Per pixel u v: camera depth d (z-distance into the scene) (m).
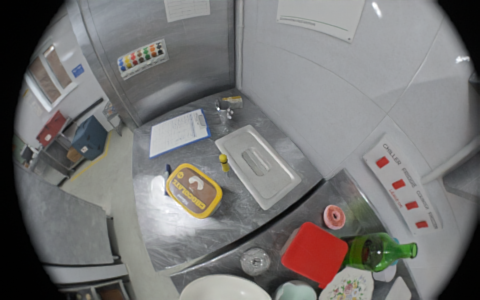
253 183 0.424
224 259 0.291
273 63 0.464
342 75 0.259
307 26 0.248
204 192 0.324
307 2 0.190
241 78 0.730
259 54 0.501
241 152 0.492
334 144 0.393
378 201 0.274
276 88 0.531
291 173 0.445
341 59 0.235
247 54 0.572
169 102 0.648
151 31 0.306
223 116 0.572
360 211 0.336
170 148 0.500
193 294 0.186
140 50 0.314
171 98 0.638
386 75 0.155
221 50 0.584
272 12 0.302
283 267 0.279
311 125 0.457
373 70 0.177
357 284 0.194
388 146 0.195
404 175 0.165
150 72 0.451
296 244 0.257
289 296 0.210
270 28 0.361
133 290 0.459
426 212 0.101
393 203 0.220
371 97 0.215
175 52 0.457
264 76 0.558
